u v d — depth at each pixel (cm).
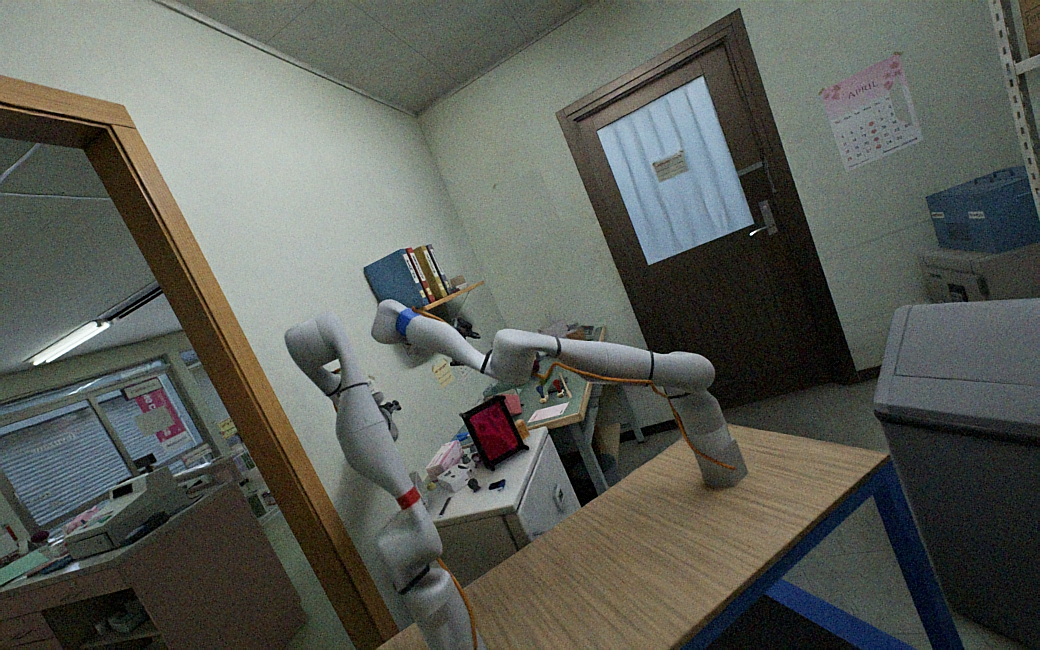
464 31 216.7
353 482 135.5
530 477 133.9
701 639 75.5
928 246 225.4
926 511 119.1
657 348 277.2
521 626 90.4
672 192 258.8
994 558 110.3
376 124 231.3
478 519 121.8
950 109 210.7
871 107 217.8
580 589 93.3
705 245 259.4
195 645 205.1
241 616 225.7
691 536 94.3
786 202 237.4
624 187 265.6
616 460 243.5
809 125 226.3
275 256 138.2
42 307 336.9
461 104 273.8
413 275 171.7
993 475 102.2
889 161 221.2
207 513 227.6
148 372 606.9
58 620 220.6
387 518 143.0
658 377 98.2
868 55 213.7
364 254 182.0
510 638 88.6
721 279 262.8
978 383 100.9
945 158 215.4
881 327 239.8
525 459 140.0
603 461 238.0
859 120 220.2
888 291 234.8
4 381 485.2
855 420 219.1
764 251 251.5
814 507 88.0
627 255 270.5
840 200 230.6
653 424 290.5
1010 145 208.6
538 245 282.6
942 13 204.0
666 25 232.9
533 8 223.5
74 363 540.8
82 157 188.0
